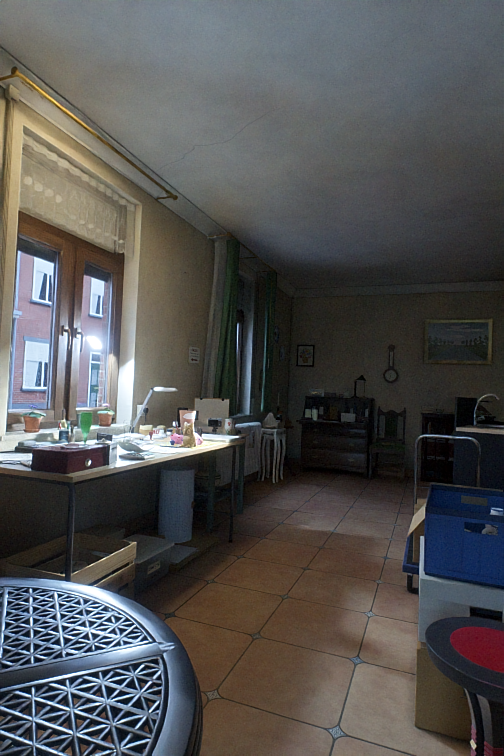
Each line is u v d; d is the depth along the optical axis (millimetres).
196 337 4349
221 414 4278
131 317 3471
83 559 2512
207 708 1617
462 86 2365
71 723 726
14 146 2424
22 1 1950
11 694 787
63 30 2100
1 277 2344
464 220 4127
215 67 2300
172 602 2405
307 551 3268
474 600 1516
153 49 2195
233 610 2345
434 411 6414
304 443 6560
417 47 2115
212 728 1522
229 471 4780
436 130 2762
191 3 1924
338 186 3557
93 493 3068
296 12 1948
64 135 2746
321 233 4613
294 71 2306
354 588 2674
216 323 4464
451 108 2547
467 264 5461
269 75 2342
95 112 2722
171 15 1991
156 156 3211
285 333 6977
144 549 2630
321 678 1814
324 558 3142
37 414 2619
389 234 4561
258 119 2725
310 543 3445
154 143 3041
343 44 2115
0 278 2339
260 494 5020
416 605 2487
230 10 1952
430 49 2123
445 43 2084
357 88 2414
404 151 3012
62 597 1152
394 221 4219
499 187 3464
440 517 1590
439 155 3044
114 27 2070
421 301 6540
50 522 2724
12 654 903
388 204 3852
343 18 1969
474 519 1549
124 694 875
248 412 5674
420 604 1571
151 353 3658
